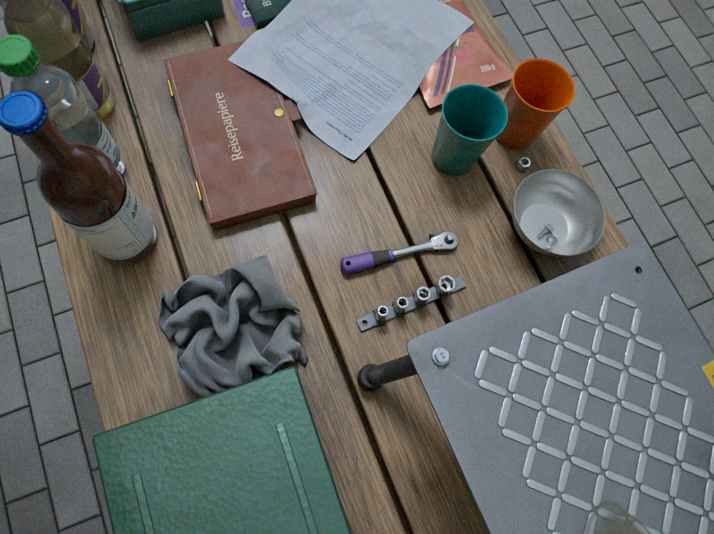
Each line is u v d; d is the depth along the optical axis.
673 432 0.422
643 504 0.402
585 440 0.416
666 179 1.627
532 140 0.688
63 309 1.371
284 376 0.447
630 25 1.824
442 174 0.687
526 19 1.797
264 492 0.417
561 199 0.671
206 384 0.559
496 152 0.703
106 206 0.492
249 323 0.599
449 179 0.685
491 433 0.413
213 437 0.428
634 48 1.790
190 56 0.689
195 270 0.623
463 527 0.552
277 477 0.421
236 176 0.637
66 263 0.615
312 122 0.694
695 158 1.660
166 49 0.722
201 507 0.410
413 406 0.589
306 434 0.433
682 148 1.669
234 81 0.681
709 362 0.443
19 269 1.397
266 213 0.640
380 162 0.686
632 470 0.410
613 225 0.680
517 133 0.669
